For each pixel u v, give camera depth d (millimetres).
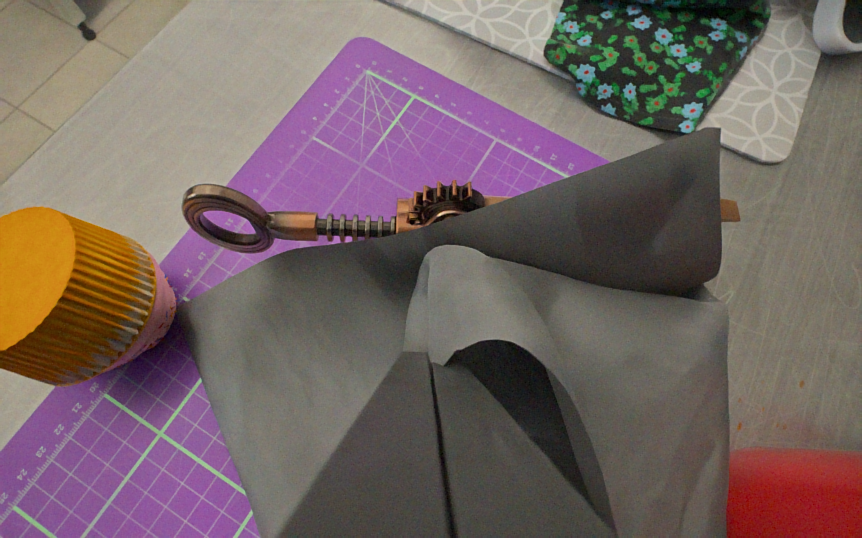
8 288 147
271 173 224
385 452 60
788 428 199
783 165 239
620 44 245
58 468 181
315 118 234
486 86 248
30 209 158
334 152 229
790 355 209
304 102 237
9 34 1348
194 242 212
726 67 241
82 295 147
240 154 230
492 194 225
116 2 1398
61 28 1361
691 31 250
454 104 240
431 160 229
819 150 243
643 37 247
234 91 242
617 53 244
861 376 207
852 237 228
